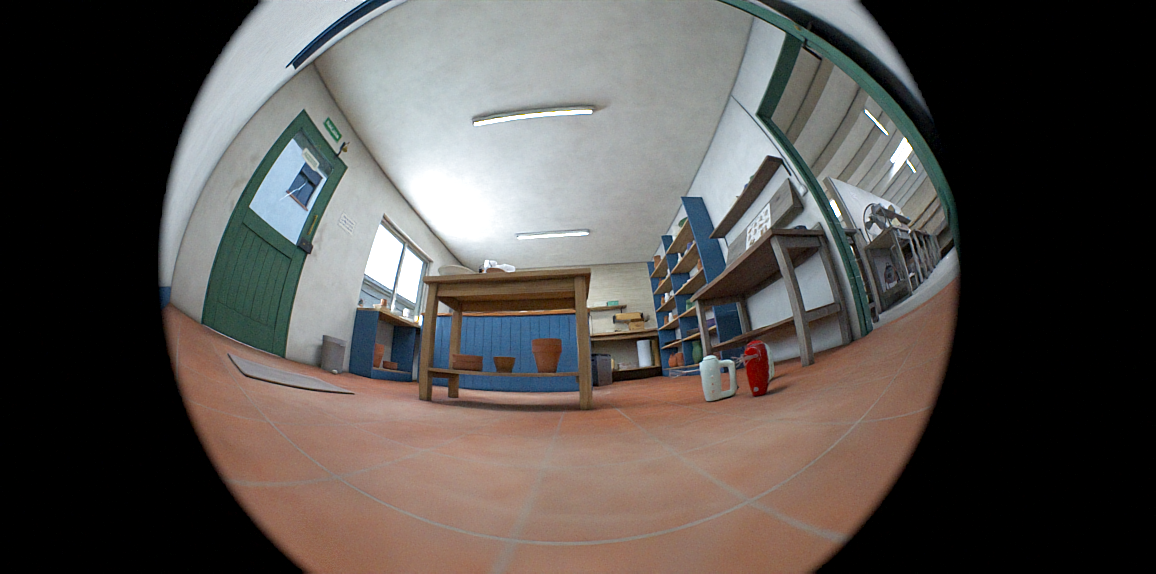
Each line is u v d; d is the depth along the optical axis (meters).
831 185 1.818
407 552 0.072
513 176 3.020
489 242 4.482
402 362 2.601
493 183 3.110
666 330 4.103
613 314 4.988
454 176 2.920
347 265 2.059
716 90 1.771
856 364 0.341
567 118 2.270
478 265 5.348
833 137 1.687
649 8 1.137
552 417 0.913
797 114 1.667
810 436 0.180
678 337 3.922
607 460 0.377
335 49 0.971
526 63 1.684
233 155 0.462
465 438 0.520
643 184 3.192
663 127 2.317
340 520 0.068
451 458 0.357
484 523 0.158
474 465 0.340
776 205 1.474
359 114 1.773
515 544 0.125
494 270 1.540
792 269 0.975
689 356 2.984
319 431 0.255
